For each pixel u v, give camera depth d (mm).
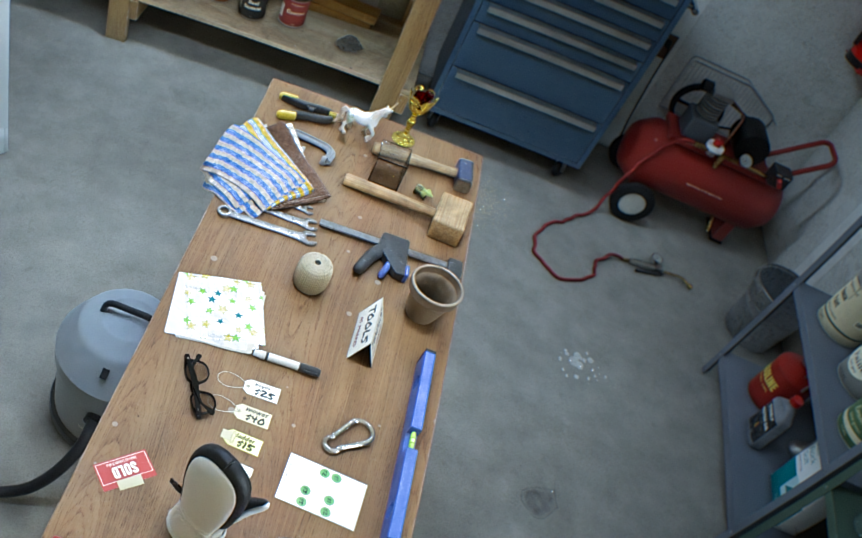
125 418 1501
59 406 2193
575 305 2898
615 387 2697
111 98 3188
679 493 2478
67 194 2848
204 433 1506
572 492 2425
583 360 2747
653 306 2962
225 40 3535
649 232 3218
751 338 2862
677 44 3061
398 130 2121
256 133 1947
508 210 3148
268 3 3347
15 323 2501
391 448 1543
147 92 3241
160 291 2653
